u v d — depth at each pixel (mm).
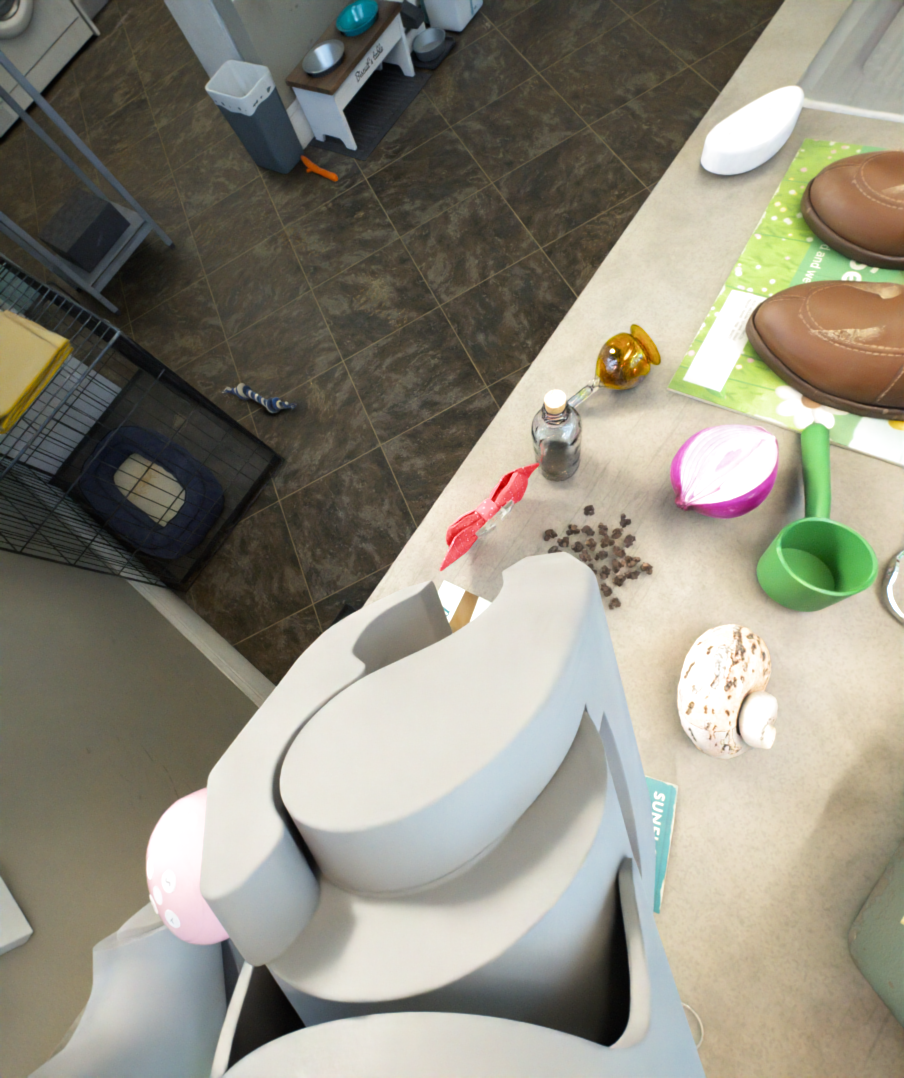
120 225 1967
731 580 354
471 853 63
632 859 70
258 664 1444
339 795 65
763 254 417
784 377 375
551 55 1874
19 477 1738
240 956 294
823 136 440
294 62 1905
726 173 446
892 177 363
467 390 1534
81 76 2806
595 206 1615
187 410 1800
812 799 307
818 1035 276
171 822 207
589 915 60
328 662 109
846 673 321
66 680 869
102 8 2994
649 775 332
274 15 1772
